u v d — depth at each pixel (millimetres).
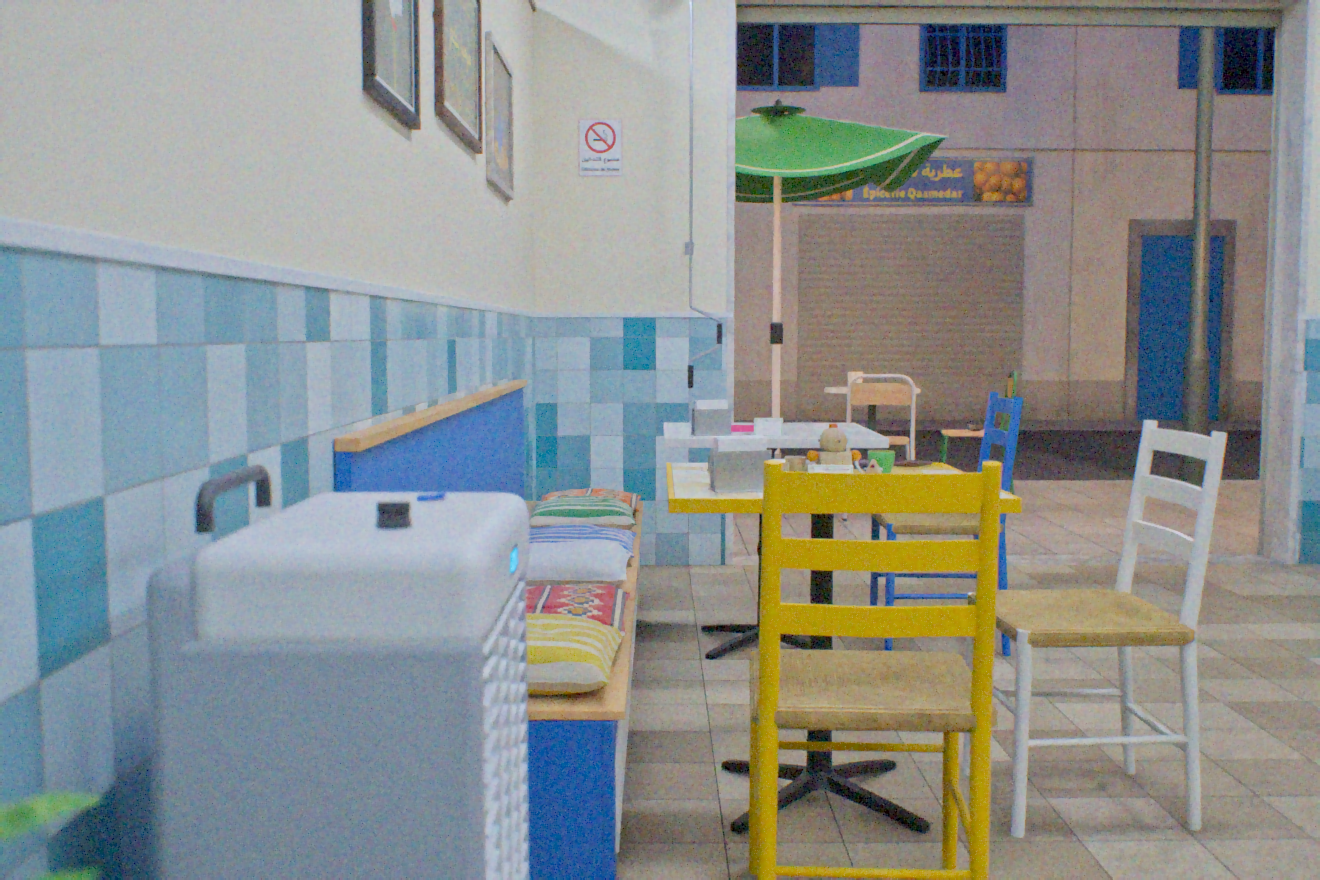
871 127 7264
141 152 1355
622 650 2632
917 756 3182
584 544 3400
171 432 1443
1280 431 5903
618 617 2765
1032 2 5808
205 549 1098
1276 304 5950
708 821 2756
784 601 5039
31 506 1116
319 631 1086
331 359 2157
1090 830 2699
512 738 1336
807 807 2838
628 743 3285
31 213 1115
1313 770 3062
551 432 5775
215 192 1585
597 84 5645
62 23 1170
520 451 4843
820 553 2021
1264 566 5786
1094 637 2631
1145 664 4065
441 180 3251
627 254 5709
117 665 1296
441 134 3248
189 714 1092
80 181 1210
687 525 5813
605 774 2216
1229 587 5305
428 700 1092
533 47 5631
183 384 1480
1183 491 2785
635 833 2689
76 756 1202
